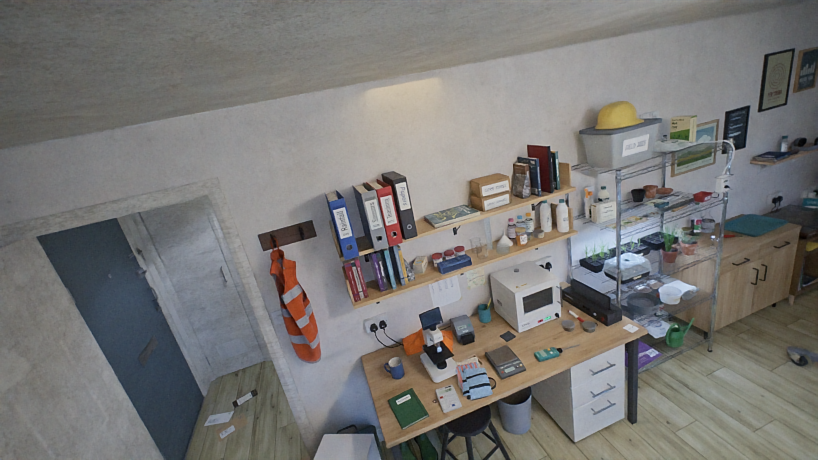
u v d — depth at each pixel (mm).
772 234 2731
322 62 947
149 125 1671
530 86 2222
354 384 2383
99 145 1632
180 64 644
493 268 2491
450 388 1899
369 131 1989
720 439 2129
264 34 558
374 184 1981
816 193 3343
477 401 1810
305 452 2590
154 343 2782
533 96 2246
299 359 2213
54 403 1546
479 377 1889
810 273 3117
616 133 2044
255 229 1936
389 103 1984
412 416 1784
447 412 1782
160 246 3131
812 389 2310
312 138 1907
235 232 1894
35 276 1646
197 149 1756
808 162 3279
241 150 1817
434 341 1931
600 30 1658
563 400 2232
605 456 2163
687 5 1354
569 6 860
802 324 2821
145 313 2792
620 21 1440
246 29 512
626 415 2386
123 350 2404
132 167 1693
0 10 310
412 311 2377
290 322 2024
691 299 2838
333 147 1952
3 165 1547
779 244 2751
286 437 2747
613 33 2005
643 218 2289
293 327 2041
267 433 2818
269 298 2057
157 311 2965
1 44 385
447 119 2111
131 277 2744
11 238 1614
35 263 1707
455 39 1019
